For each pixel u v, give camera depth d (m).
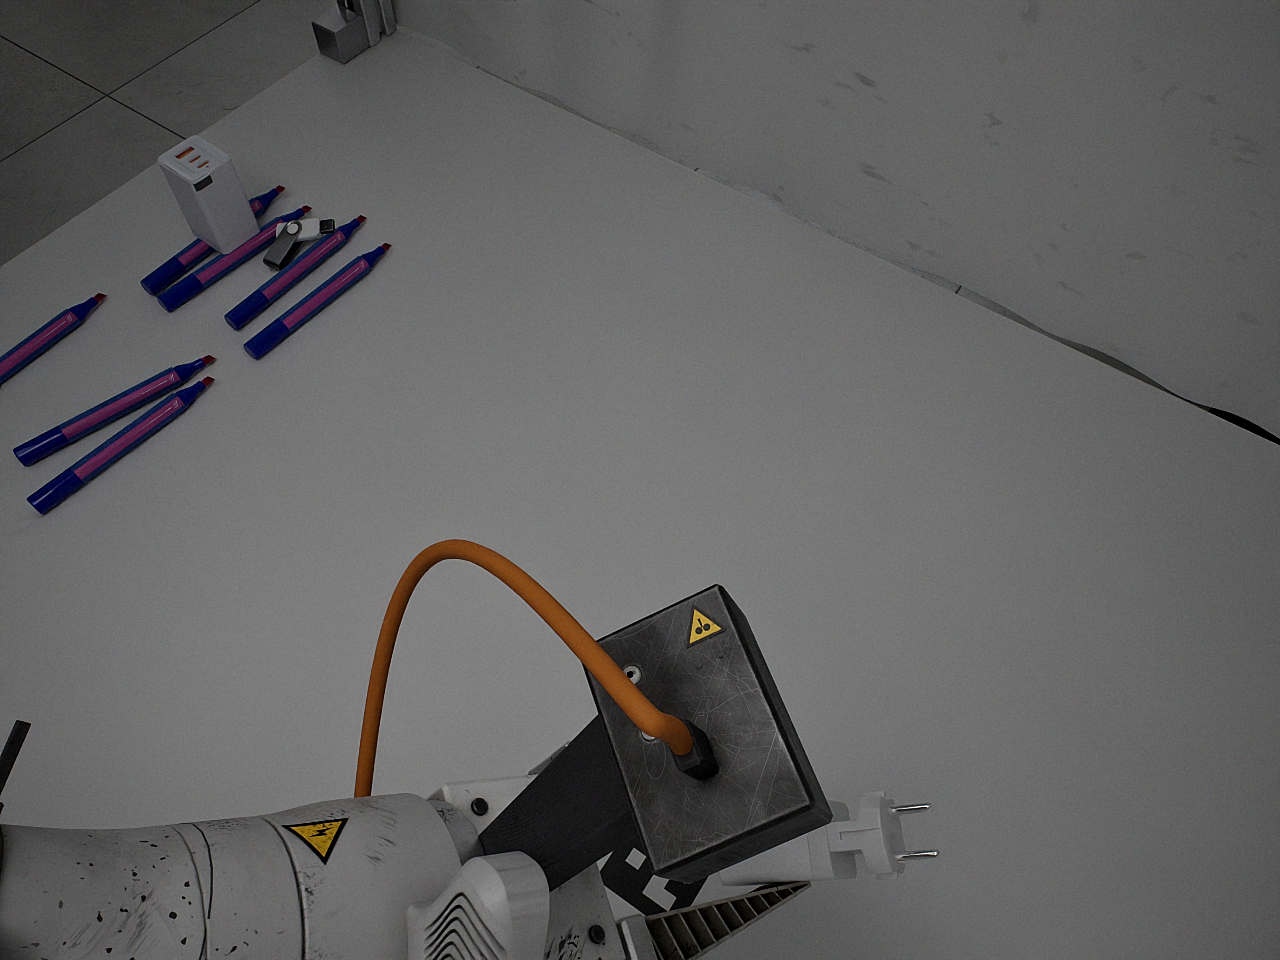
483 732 0.647
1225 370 0.765
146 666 0.670
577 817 0.283
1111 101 0.680
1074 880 0.600
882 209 0.854
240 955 0.260
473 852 0.320
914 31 0.723
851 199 0.867
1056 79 0.693
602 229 0.905
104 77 2.453
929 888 0.597
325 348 0.824
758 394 0.802
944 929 0.584
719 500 0.746
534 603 0.257
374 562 0.715
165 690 0.661
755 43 0.819
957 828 0.616
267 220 0.907
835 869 0.425
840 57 0.778
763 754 0.253
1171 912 0.591
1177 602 0.703
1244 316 0.723
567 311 0.849
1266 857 0.608
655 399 0.798
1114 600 0.703
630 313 0.849
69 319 0.822
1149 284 0.759
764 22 0.801
